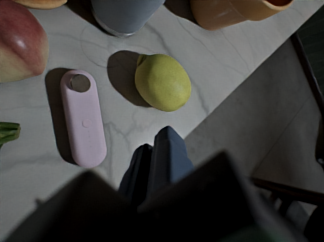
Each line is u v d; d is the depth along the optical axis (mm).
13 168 236
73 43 275
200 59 389
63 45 269
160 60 270
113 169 293
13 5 188
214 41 410
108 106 294
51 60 261
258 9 294
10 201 234
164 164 78
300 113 2278
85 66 281
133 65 318
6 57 186
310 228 1082
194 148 1507
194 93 377
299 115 2266
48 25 262
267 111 1984
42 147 251
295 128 2212
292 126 2186
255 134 1875
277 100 2077
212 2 329
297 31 2167
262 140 1921
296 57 2292
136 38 323
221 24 364
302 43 2200
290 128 2165
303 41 2184
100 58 292
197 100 380
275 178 1985
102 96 290
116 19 258
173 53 358
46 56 217
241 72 448
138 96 319
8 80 208
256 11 298
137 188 85
